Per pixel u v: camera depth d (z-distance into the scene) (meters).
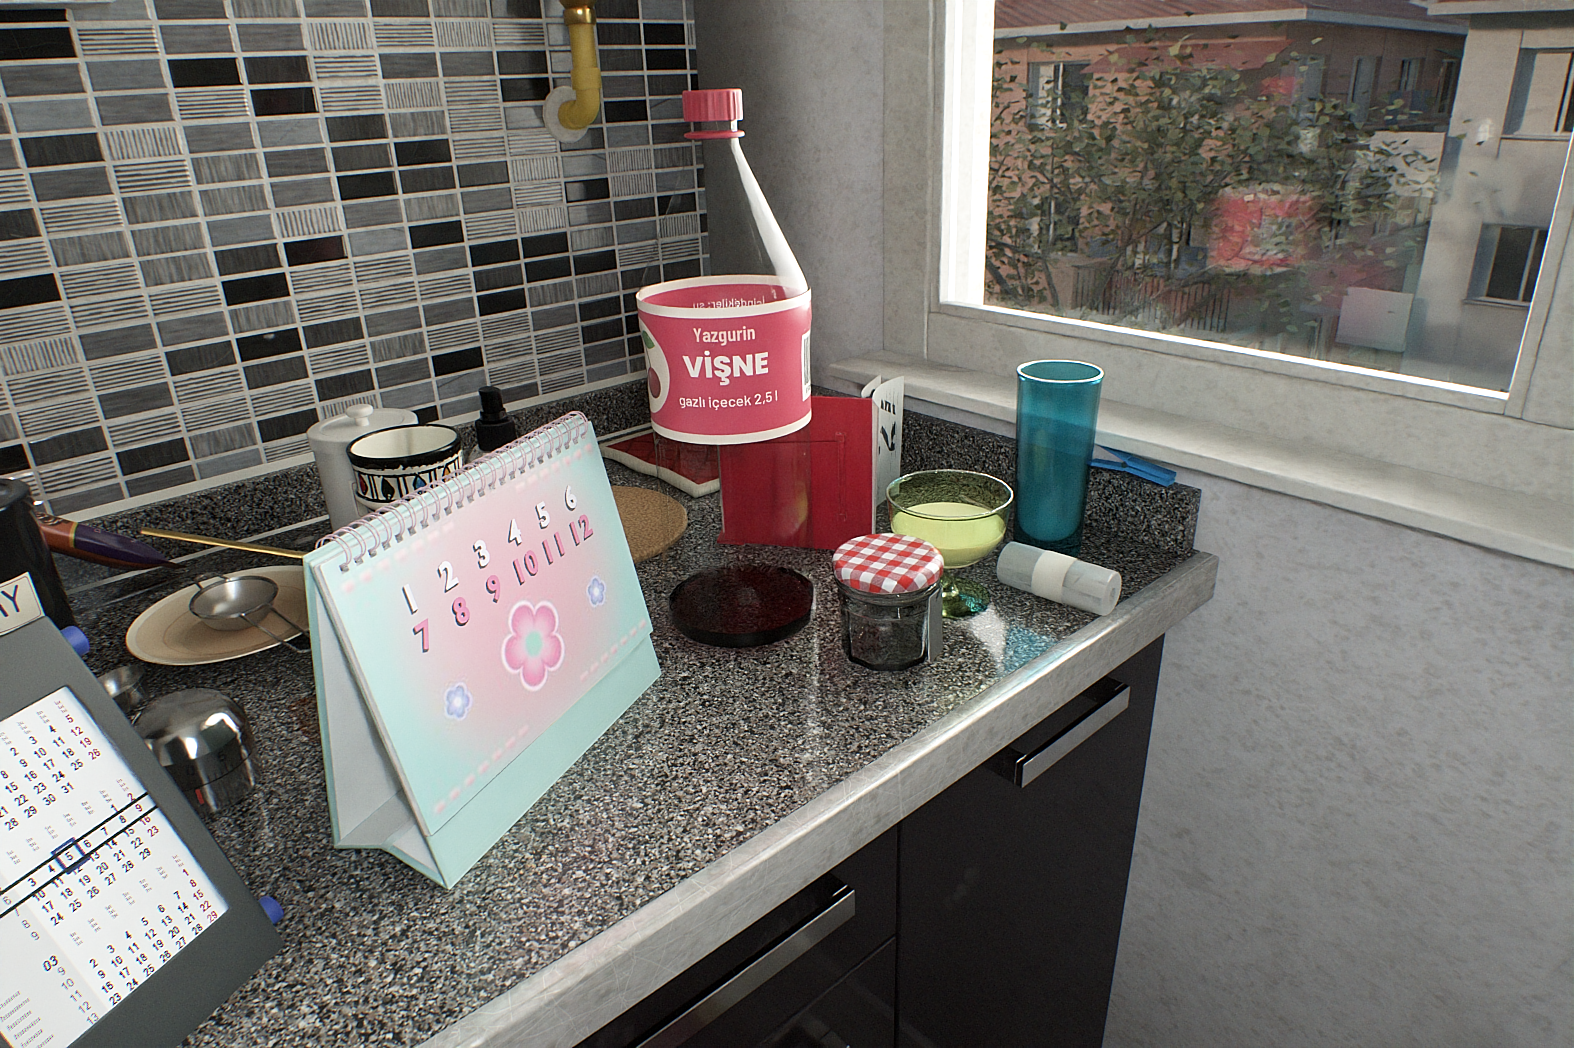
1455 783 0.689
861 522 0.799
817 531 0.812
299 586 0.762
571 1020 0.430
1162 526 0.787
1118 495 0.809
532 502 0.540
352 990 0.422
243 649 0.679
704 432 0.606
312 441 0.797
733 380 0.591
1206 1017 0.929
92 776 0.402
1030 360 0.895
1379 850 0.748
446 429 0.773
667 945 0.459
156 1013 0.392
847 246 0.982
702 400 0.597
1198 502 0.774
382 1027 0.404
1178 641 0.831
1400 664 0.695
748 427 0.605
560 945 0.443
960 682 0.629
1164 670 0.850
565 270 1.034
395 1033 0.401
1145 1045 1.003
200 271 0.806
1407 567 0.672
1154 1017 0.981
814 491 0.795
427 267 0.935
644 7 1.007
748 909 0.493
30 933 0.366
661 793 0.539
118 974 0.387
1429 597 0.667
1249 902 0.854
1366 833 0.752
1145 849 0.926
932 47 0.874
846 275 0.996
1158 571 0.760
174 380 0.816
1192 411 0.791
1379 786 0.733
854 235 0.971
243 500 0.863
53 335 0.749
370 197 0.881
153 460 0.823
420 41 0.870
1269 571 0.750
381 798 0.528
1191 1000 0.937
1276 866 0.822
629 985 0.449
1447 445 0.657
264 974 0.430
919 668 0.646
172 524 0.829
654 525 0.855
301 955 0.440
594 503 0.589
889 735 0.580
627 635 0.610
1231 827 0.845
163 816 0.419
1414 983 0.757
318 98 0.828
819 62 0.936
